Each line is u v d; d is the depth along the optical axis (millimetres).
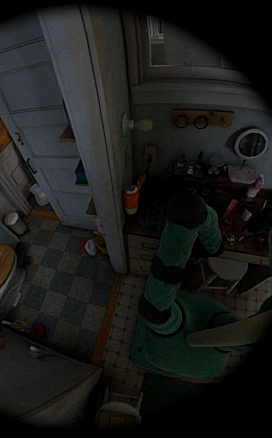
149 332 753
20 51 853
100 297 1820
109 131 644
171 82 820
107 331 1631
